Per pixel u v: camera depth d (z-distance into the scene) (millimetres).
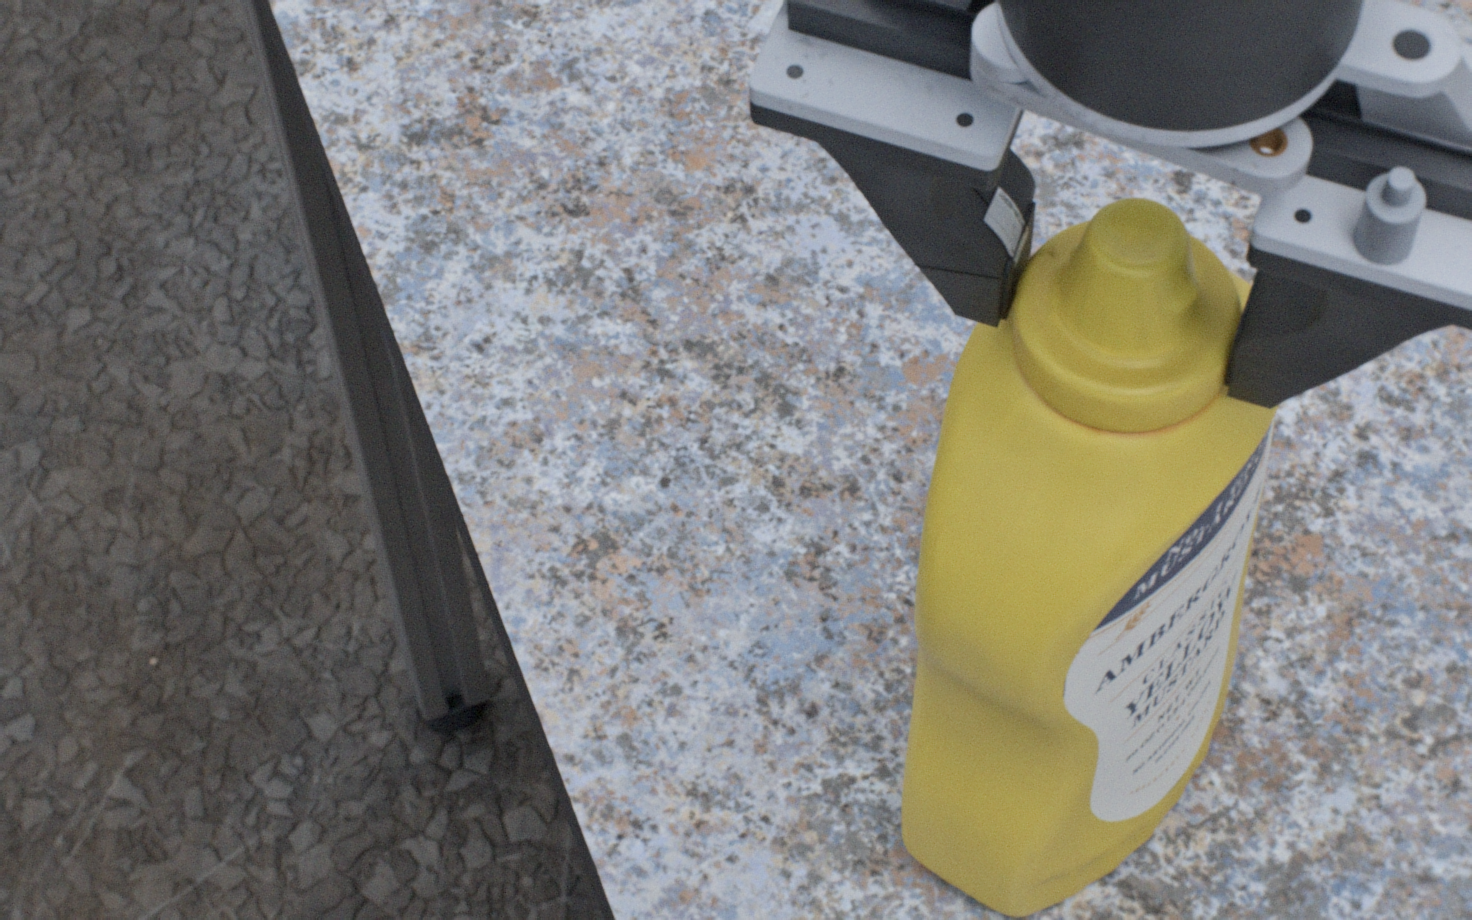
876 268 767
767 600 716
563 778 693
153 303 1691
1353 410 739
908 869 678
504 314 764
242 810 1519
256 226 1717
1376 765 687
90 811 1522
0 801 1527
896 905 673
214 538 1606
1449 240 478
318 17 819
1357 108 479
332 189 815
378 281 771
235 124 1758
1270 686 699
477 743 1535
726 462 738
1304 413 739
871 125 493
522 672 710
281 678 1559
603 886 680
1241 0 430
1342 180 483
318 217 1180
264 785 1526
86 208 1729
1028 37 461
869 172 525
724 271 769
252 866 1502
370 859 1502
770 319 760
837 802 687
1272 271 488
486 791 1520
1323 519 723
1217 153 466
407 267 773
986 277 544
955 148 490
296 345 1672
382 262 774
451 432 745
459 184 787
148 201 1730
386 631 1572
